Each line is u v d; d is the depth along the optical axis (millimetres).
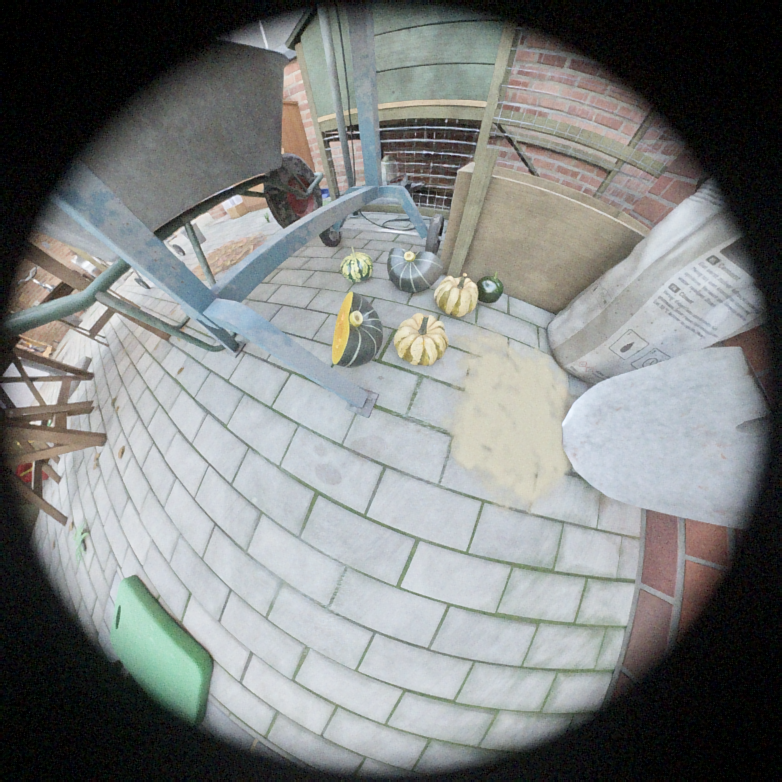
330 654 159
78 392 476
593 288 237
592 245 235
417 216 436
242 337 460
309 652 161
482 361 375
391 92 304
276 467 311
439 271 390
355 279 476
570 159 508
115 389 437
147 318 230
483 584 204
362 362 321
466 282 374
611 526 204
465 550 234
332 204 299
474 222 317
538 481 265
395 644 168
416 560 233
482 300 433
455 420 329
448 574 218
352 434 329
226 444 328
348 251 622
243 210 1354
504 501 262
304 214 662
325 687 128
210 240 1126
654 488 119
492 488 271
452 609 191
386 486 290
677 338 134
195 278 142
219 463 310
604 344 235
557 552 210
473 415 328
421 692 124
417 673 140
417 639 171
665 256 102
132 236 71
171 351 482
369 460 313
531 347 390
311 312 477
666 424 128
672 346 145
